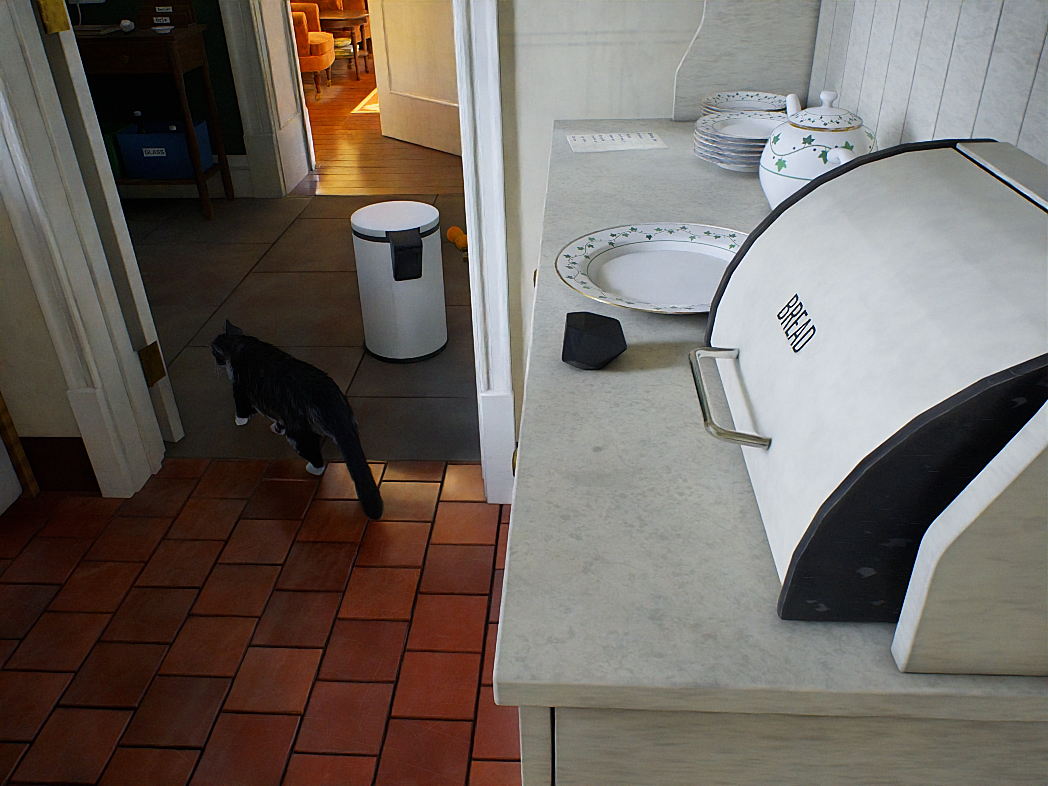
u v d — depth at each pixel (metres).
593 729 0.468
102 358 1.896
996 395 0.385
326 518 1.950
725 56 1.410
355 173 4.392
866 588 0.449
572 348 0.705
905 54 1.006
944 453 0.403
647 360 0.728
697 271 0.878
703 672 0.437
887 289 0.499
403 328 2.529
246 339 2.140
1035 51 0.720
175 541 1.896
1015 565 0.392
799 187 0.962
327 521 1.941
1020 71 0.744
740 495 0.563
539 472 0.592
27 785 1.377
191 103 3.898
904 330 0.461
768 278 0.627
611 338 0.714
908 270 0.500
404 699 1.503
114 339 1.925
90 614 1.707
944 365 0.420
